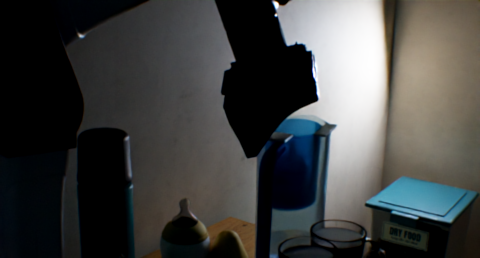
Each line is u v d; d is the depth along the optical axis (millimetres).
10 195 500
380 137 1836
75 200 988
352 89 1643
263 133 723
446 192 1644
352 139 1695
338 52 1550
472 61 1658
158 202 1142
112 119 1018
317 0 1432
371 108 1753
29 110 473
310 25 1428
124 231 868
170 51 1093
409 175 1843
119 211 854
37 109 477
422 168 1812
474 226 1745
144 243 1132
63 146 513
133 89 1042
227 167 1284
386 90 1810
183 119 1153
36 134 481
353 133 1694
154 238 1151
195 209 1228
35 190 511
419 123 1791
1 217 512
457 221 1535
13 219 506
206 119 1204
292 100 673
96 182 835
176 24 1092
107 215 848
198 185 1222
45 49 470
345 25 1554
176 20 1090
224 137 1258
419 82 1766
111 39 984
